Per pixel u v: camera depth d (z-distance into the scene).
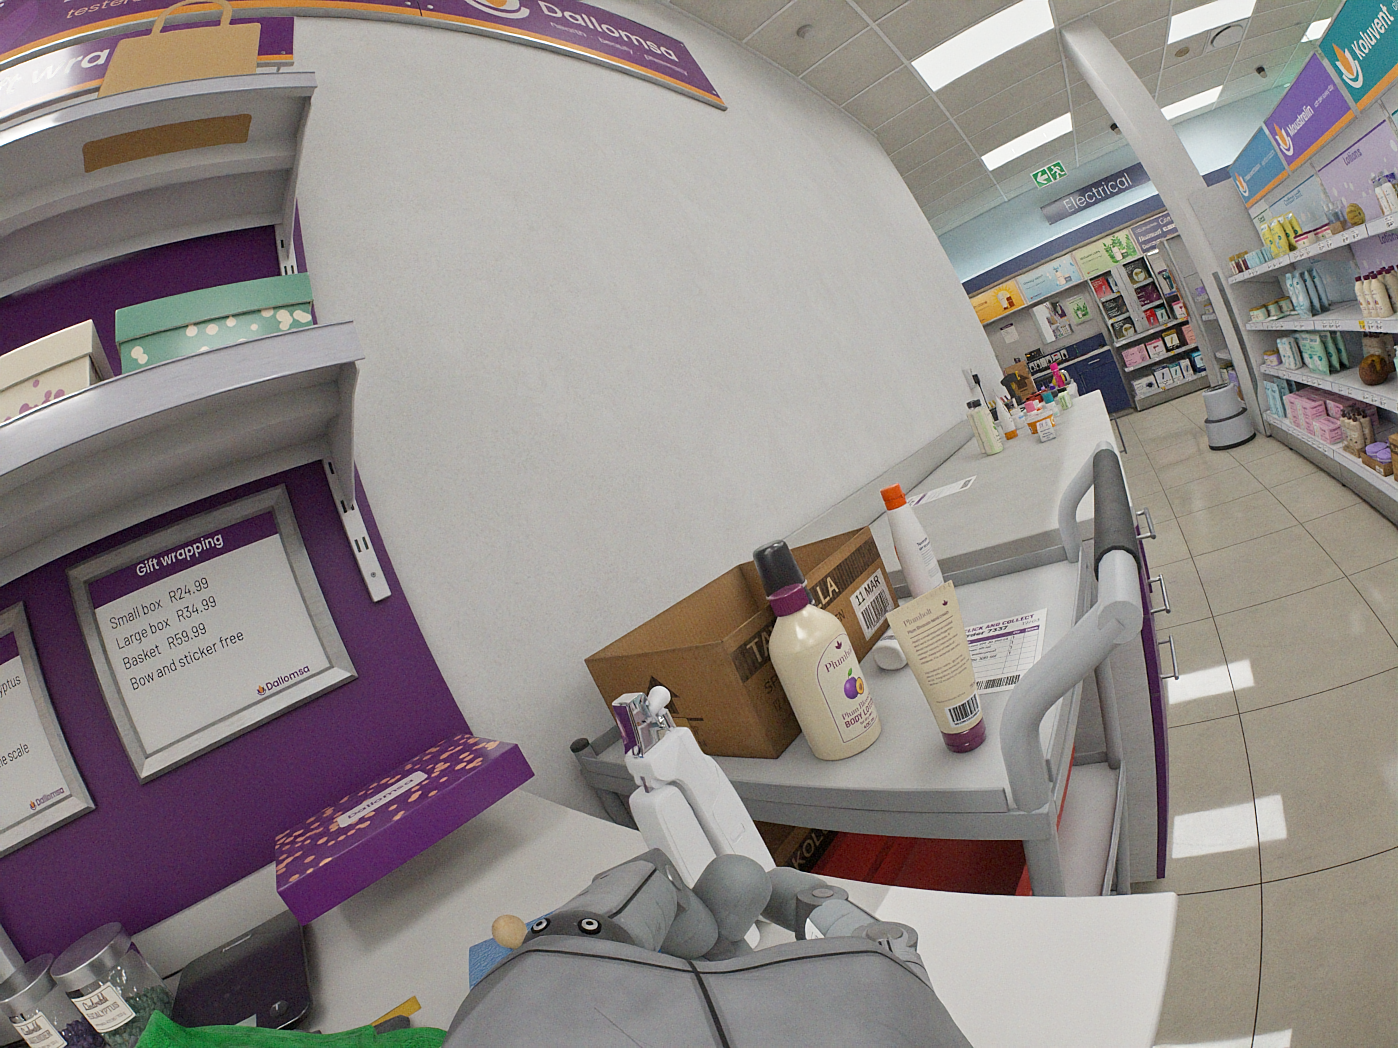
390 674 0.528
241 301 0.307
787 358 1.332
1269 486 1.822
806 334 1.446
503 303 0.781
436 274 0.703
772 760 0.477
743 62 1.996
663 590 0.863
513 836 0.422
